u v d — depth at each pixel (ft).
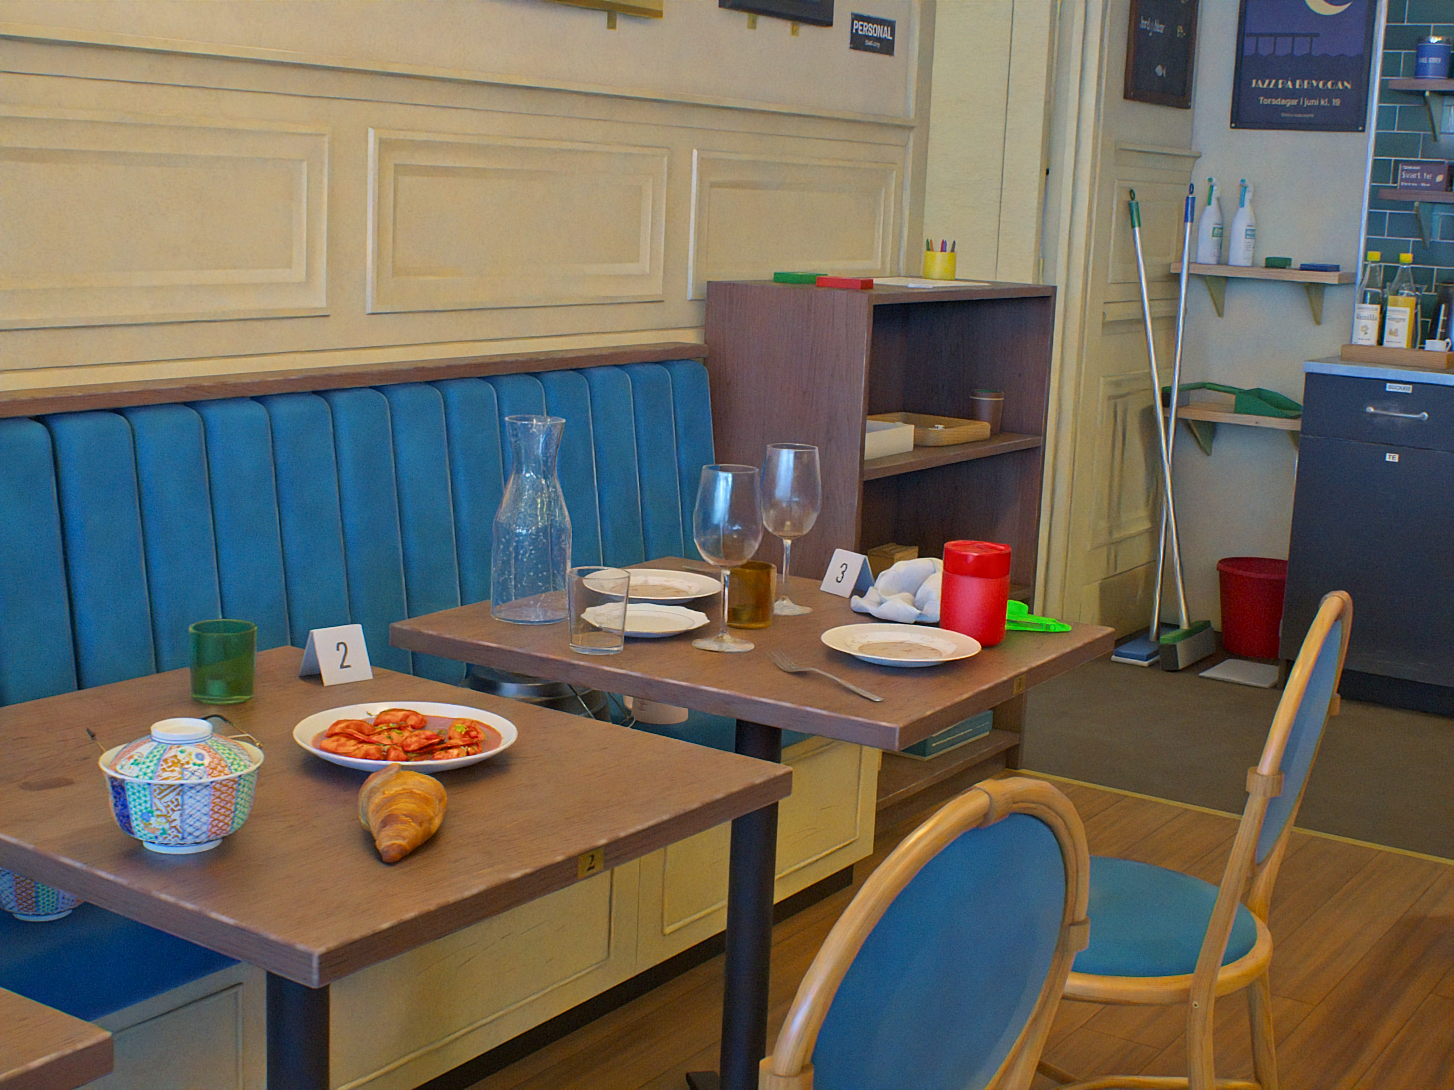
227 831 5.169
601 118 11.542
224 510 9.029
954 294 12.879
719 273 12.794
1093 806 13.995
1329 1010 10.572
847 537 12.222
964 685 7.344
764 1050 8.490
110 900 5.004
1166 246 19.280
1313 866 12.903
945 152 18.134
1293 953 11.369
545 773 6.031
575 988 9.651
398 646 7.924
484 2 10.612
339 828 5.439
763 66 12.951
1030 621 8.297
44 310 8.491
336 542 9.606
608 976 9.878
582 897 9.597
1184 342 19.795
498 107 10.771
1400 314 17.435
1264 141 19.092
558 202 11.367
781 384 12.349
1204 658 18.748
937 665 7.637
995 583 7.899
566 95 11.197
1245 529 19.686
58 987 6.722
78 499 8.349
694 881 10.434
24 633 8.113
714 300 12.547
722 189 12.742
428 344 10.586
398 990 8.536
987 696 7.366
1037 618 8.340
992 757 14.597
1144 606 19.927
